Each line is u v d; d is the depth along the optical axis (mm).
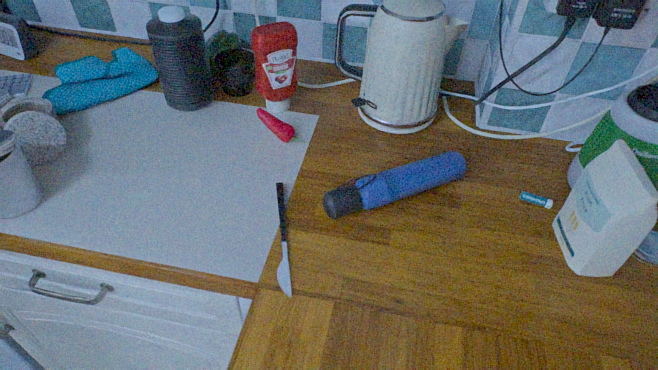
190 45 811
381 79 802
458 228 711
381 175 715
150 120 883
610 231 582
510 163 820
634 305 622
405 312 607
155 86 966
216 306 738
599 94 798
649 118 632
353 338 579
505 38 783
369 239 691
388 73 786
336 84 982
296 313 602
